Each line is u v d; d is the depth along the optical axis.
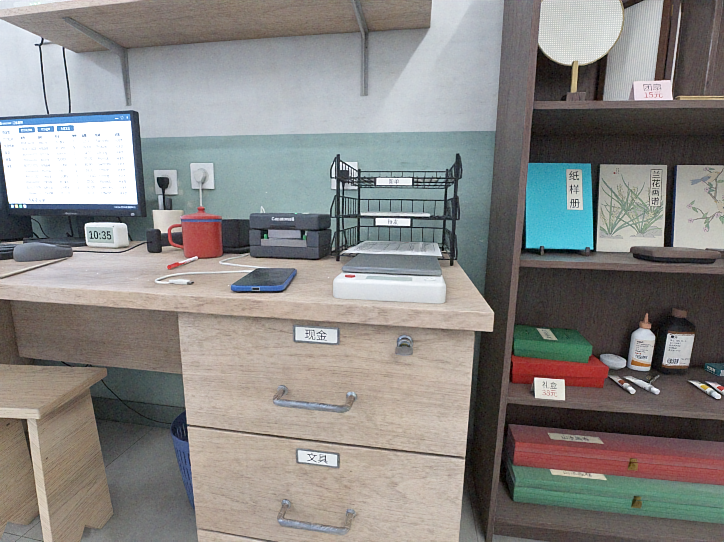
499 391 0.851
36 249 0.732
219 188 1.175
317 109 1.085
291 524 0.489
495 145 1.011
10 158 1.071
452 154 1.046
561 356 0.915
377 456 0.490
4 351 1.244
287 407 0.499
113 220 1.257
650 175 0.953
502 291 0.865
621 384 0.895
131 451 1.233
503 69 0.939
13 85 1.232
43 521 0.769
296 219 0.792
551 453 0.954
